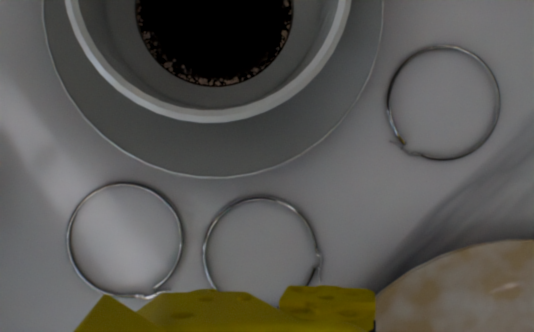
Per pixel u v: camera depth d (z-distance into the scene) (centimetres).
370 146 28.9
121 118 26.9
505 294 28.2
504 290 28.2
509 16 28.9
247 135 27.3
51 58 26.3
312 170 28.8
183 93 25.7
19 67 28.0
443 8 28.8
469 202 29.2
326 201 28.9
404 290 27.5
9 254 28.4
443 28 28.8
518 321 28.7
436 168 29.1
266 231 28.8
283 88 21.5
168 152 26.9
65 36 26.5
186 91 25.9
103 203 28.5
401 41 28.8
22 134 28.2
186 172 26.7
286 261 28.9
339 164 28.9
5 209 28.3
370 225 29.0
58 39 26.4
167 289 28.6
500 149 29.2
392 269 29.2
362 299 13.8
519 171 29.3
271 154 27.0
